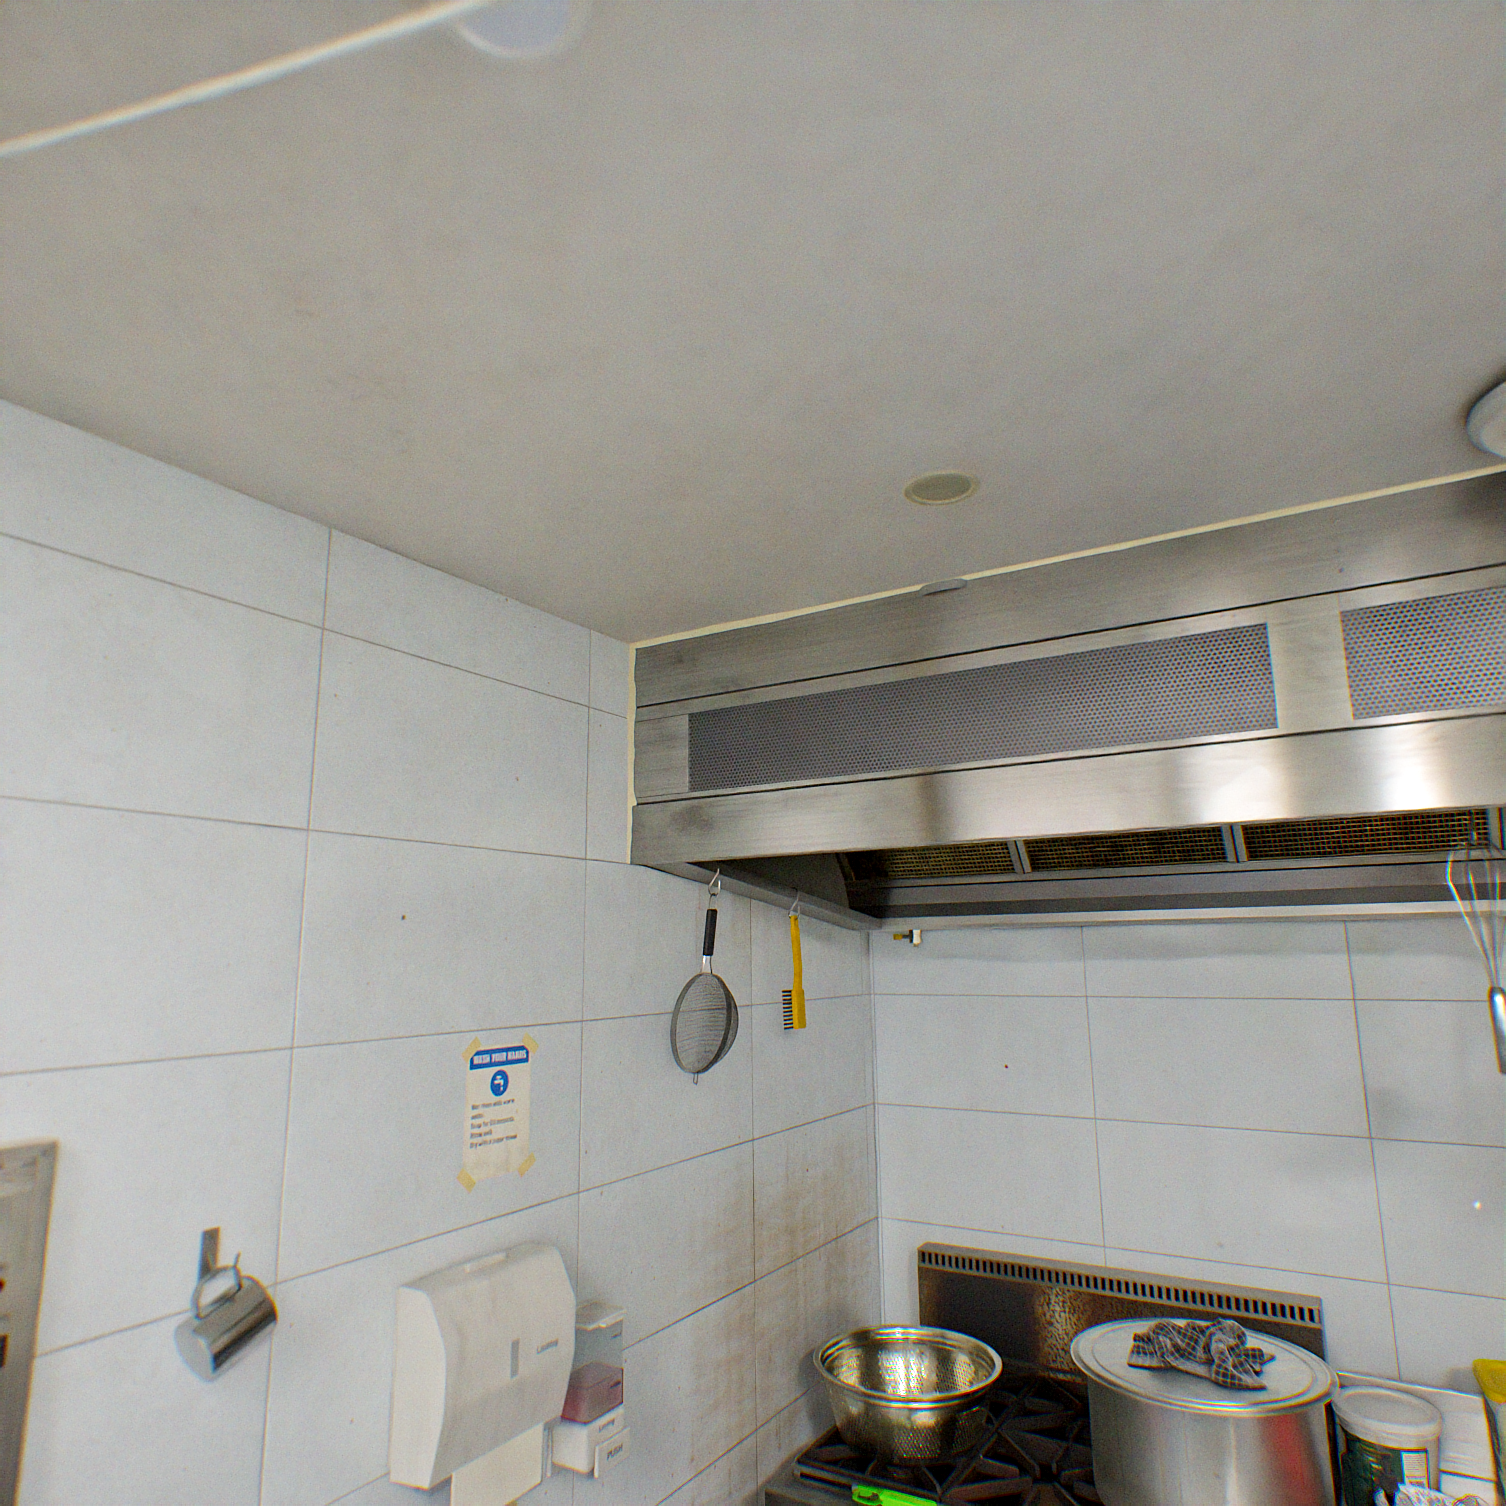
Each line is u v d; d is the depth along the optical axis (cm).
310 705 149.5
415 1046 158.7
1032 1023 271.3
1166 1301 229.6
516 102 78.8
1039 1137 265.8
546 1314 160.6
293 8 70.7
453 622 175.0
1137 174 86.8
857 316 105.8
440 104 78.9
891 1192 283.9
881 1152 287.2
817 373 116.1
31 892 116.1
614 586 182.5
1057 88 78.1
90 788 122.6
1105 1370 182.8
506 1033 175.0
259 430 127.2
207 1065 130.9
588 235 93.4
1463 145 84.1
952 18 72.1
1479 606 140.1
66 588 122.8
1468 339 111.1
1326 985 238.0
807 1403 243.3
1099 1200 256.0
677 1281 206.9
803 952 265.6
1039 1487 194.6
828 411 124.3
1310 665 148.9
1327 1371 179.7
